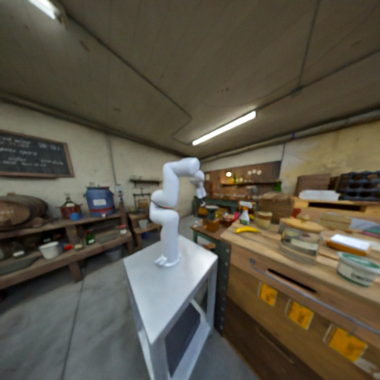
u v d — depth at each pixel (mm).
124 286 989
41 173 1144
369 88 905
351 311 250
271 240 493
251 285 447
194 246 618
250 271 441
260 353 463
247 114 1245
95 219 1248
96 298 877
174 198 438
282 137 1710
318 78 831
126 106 1134
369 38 591
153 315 282
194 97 1028
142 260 501
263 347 448
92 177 1496
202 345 539
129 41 617
